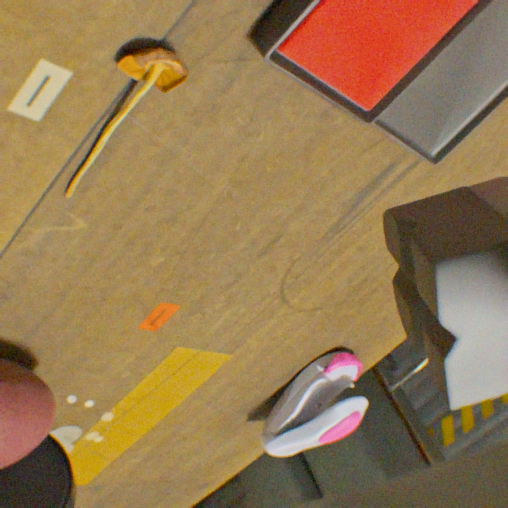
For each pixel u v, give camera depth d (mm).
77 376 383
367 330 485
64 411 407
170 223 315
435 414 2670
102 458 477
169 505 610
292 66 263
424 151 343
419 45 269
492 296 62
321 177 333
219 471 588
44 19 212
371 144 328
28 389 315
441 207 69
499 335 64
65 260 306
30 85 229
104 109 251
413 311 74
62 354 360
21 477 364
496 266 61
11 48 215
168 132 273
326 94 269
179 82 244
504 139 370
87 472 487
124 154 272
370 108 287
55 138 252
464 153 365
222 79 262
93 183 277
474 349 64
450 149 343
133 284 339
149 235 316
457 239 63
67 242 297
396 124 319
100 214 293
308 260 385
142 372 407
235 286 376
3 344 334
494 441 2481
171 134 274
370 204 367
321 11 237
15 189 262
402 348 2817
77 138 256
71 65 230
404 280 77
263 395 499
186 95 262
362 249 398
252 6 241
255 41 247
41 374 367
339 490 1892
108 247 311
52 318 334
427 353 71
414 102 312
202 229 328
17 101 232
